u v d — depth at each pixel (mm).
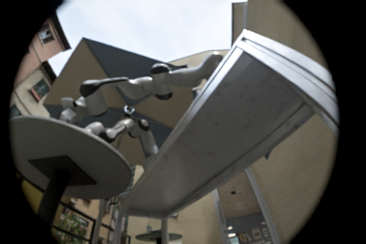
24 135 413
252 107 450
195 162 638
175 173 692
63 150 470
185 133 458
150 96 2099
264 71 370
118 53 1526
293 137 1757
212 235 2363
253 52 264
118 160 521
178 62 9070
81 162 521
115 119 2488
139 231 2601
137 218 2793
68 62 1514
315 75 148
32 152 473
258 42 258
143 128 1217
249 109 455
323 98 134
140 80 829
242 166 616
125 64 1656
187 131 453
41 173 572
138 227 2659
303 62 166
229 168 674
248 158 598
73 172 556
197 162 639
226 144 566
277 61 207
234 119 480
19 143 438
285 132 487
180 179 735
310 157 1479
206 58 667
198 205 2800
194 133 515
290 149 1847
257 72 372
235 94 415
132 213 992
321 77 139
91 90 630
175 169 668
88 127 884
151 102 2228
